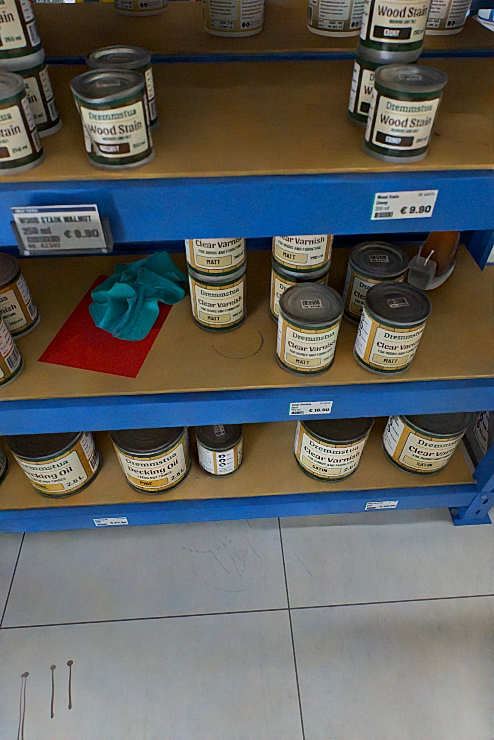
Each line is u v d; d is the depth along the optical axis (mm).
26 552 1114
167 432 979
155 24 962
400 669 957
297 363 791
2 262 835
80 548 1120
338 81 733
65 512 1035
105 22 972
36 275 999
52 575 1079
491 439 1039
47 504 1043
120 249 1092
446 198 545
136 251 1065
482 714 908
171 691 931
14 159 517
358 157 555
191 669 956
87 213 507
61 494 1043
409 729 892
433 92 497
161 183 520
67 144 577
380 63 558
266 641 990
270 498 1058
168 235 557
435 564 1097
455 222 569
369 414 834
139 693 929
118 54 573
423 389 797
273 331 886
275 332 884
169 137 592
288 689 934
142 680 944
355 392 793
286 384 799
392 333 745
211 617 1021
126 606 1035
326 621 1016
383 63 557
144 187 515
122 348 854
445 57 830
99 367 823
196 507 1043
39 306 932
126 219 539
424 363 832
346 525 1159
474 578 1076
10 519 1025
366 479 1085
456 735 886
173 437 967
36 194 512
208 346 859
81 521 1050
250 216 546
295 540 1134
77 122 623
